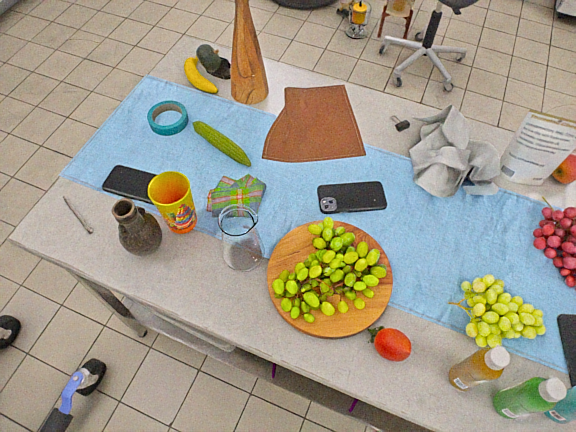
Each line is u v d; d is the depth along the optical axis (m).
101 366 1.490
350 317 0.801
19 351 1.550
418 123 1.088
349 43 2.490
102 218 0.928
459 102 2.253
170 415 1.450
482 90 2.305
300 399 1.485
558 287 0.859
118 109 1.096
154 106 1.068
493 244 0.909
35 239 0.899
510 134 1.074
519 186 0.990
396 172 1.004
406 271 0.873
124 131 1.058
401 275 0.869
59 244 0.894
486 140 1.062
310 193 0.969
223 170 0.999
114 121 1.075
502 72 2.385
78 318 1.619
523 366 0.778
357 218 0.937
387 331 0.756
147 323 1.374
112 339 1.581
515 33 2.576
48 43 2.460
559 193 0.982
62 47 2.442
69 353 1.551
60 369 1.520
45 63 2.368
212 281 0.857
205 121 1.078
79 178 0.982
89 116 2.161
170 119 1.080
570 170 0.946
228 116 1.088
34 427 1.419
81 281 1.119
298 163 1.013
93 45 2.452
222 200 0.937
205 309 0.826
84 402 1.465
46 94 2.241
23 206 1.876
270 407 1.470
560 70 2.407
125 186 0.956
